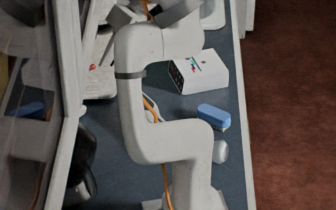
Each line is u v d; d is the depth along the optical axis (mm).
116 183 1732
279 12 4103
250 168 1774
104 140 1860
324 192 2942
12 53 979
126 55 1370
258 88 3518
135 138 1395
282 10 4120
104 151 1825
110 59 1916
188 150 1419
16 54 977
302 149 3156
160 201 1660
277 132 3249
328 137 3220
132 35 1372
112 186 1724
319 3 4183
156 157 1412
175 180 1494
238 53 2182
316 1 4202
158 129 1416
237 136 1871
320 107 3395
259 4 4177
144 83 2060
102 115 1943
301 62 3697
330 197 2919
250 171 1764
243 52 3774
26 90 1037
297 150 3150
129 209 1663
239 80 2070
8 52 981
